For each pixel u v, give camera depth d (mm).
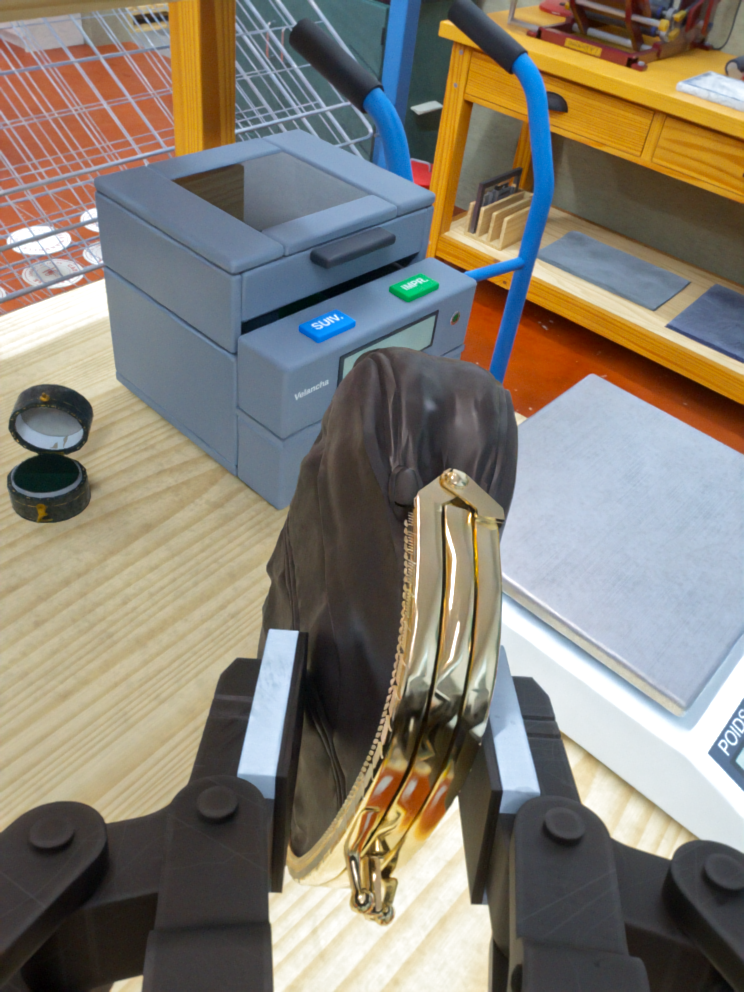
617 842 105
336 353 530
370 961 382
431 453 131
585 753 478
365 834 121
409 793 116
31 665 479
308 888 403
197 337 557
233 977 74
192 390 595
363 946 386
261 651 187
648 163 2083
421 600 111
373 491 126
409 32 1075
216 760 113
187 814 97
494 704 123
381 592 121
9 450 614
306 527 157
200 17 692
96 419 652
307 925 390
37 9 571
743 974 85
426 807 119
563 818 99
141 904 93
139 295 588
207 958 75
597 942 85
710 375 2243
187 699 474
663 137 2026
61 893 86
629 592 456
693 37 2297
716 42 2385
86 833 93
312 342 527
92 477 602
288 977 373
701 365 2247
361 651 124
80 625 504
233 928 79
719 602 458
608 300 2434
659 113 2007
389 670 117
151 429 651
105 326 752
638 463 545
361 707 126
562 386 2382
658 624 441
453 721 112
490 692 113
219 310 523
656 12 2130
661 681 412
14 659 481
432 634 111
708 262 2710
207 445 618
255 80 2944
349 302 570
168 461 625
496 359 1158
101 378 693
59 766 435
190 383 593
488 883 111
